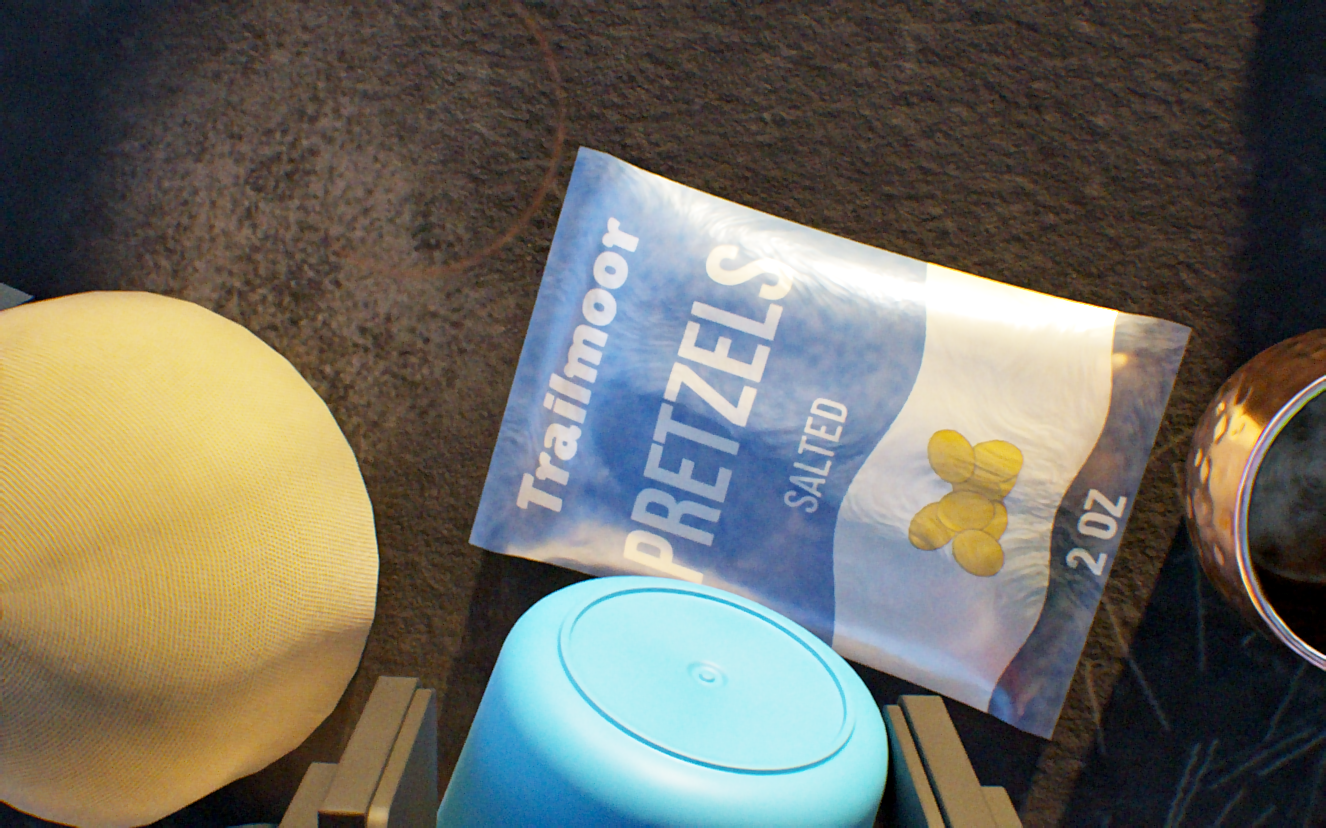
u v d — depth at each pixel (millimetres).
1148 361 428
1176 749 449
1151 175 436
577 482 448
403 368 488
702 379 427
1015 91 441
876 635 432
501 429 469
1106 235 440
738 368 426
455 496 489
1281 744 442
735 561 433
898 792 177
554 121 471
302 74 487
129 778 440
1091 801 455
